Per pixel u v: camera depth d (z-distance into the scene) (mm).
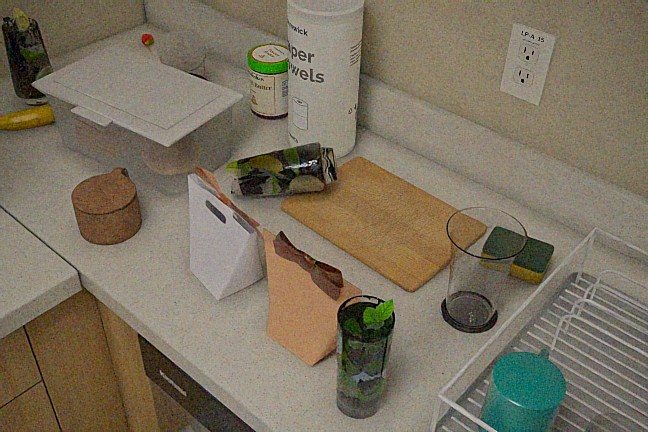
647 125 1021
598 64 1028
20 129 1336
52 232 1123
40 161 1267
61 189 1207
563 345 968
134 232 1119
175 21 1629
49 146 1303
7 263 1067
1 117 1325
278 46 1368
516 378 776
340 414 879
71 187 1212
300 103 1227
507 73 1129
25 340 1073
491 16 1108
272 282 951
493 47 1131
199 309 1006
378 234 1121
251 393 900
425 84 1259
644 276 1081
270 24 1458
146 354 1049
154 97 1191
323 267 876
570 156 1130
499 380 774
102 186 1107
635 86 1006
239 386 907
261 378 918
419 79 1263
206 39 1582
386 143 1339
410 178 1256
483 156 1213
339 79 1188
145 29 1680
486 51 1143
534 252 1068
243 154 1299
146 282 1044
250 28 1470
